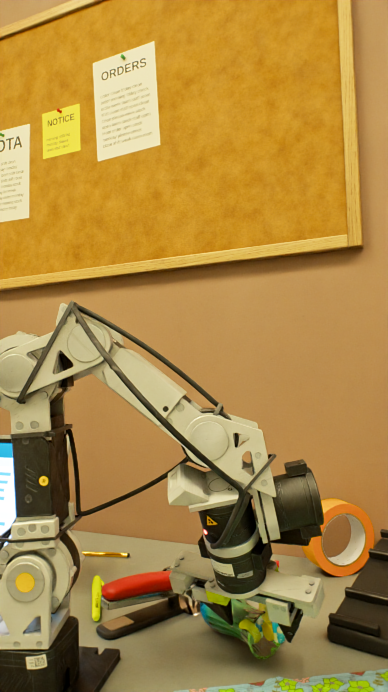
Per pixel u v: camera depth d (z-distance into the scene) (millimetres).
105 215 1136
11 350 537
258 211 993
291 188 968
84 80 1169
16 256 1237
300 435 963
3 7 1294
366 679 573
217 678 585
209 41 1045
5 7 1291
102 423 1141
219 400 1030
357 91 938
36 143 1221
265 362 994
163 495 1076
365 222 926
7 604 526
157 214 1083
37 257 1210
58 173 1192
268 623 628
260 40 1001
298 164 964
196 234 1045
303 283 968
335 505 860
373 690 553
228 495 527
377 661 609
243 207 1006
